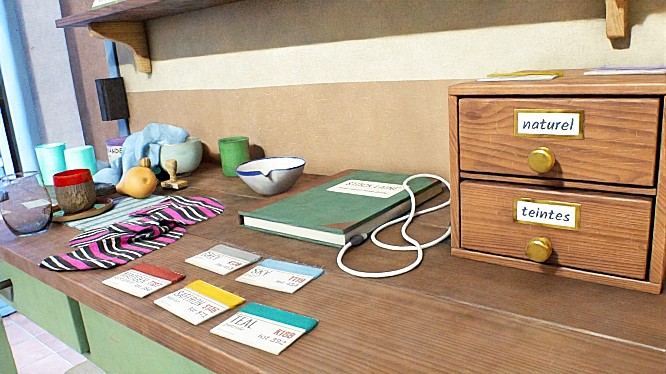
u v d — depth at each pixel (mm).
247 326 507
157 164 1189
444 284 569
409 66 951
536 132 534
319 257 676
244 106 1258
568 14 759
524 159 551
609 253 519
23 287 881
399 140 1005
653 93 463
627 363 401
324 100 1097
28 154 2312
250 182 973
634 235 499
